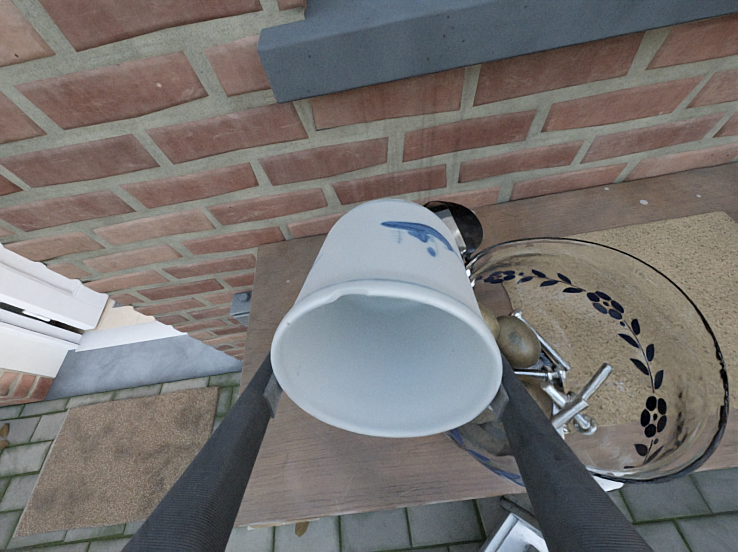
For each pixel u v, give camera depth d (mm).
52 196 396
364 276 66
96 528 983
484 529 854
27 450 1157
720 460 283
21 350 1215
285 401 368
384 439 331
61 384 1294
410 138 380
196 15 254
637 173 482
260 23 265
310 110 338
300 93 279
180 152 360
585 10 248
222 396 1171
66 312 1308
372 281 63
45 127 319
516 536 730
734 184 456
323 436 341
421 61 267
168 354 1304
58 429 1187
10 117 306
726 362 325
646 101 374
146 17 251
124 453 1095
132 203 421
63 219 428
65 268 522
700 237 412
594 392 212
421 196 476
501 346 232
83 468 1086
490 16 244
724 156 473
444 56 266
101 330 1425
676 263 396
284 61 255
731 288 368
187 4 247
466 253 291
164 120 328
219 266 571
